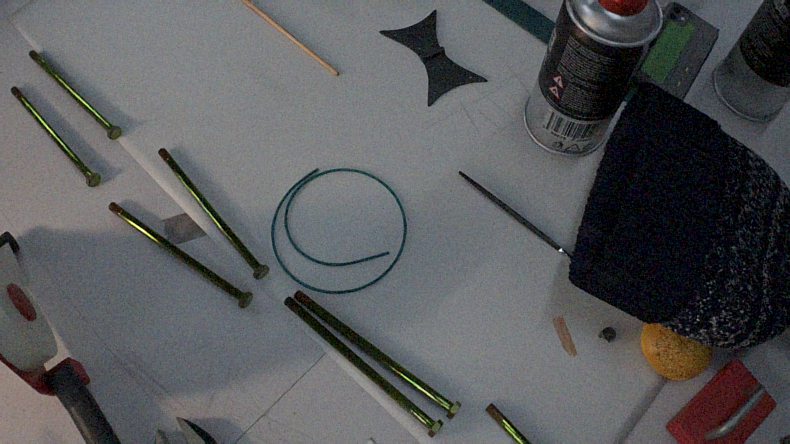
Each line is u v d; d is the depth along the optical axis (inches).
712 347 23.80
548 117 27.04
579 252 24.03
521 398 23.79
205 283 25.58
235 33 31.40
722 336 21.55
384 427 23.24
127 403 23.29
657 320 21.94
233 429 23.04
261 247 26.33
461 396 23.79
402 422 23.31
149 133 28.68
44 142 28.39
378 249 26.42
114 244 26.22
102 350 24.18
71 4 32.25
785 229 23.02
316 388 23.83
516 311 25.35
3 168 27.73
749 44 27.39
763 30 26.19
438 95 29.83
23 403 23.05
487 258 26.34
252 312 25.10
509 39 31.61
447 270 26.07
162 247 25.92
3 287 20.83
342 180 27.81
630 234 21.04
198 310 25.07
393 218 27.06
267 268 25.42
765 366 24.39
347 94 29.85
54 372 22.55
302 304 25.28
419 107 29.61
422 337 24.80
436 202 27.44
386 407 23.55
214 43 31.09
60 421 22.83
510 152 28.65
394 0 32.58
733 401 22.62
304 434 23.05
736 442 21.91
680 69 30.26
